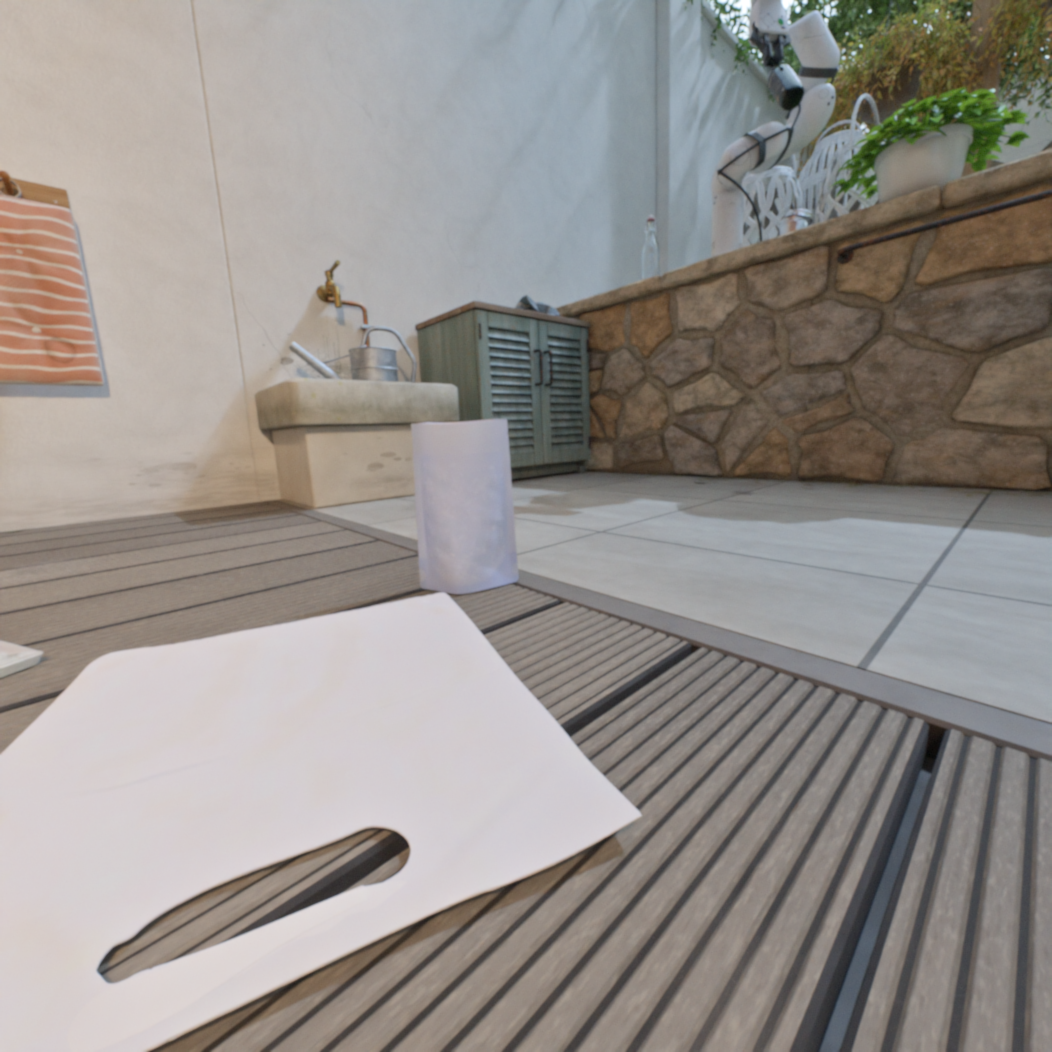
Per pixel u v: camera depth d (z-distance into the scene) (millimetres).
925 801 225
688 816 222
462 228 1915
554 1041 142
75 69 1149
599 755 266
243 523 1105
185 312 1336
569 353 1838
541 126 2142
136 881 195
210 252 1362
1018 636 383
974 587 495
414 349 1821
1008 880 184
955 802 223
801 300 1344
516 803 224
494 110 1966
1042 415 1031
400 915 173
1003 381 1063
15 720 329
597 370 1914
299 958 160
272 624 478
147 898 187
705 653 382
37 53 1106
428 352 1774
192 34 1291
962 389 1126
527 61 2057
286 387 1195
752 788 237
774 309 1405
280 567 700
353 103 1588
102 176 1198
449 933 175
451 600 490
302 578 637
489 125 1956
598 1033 143
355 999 155
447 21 1789
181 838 217
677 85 2663
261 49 1400
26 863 205
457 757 261
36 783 252
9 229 1052
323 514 1183
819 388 1339
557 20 2149
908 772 245
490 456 537
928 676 330
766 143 1387
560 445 1858
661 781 246
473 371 1581
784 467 1443
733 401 1520
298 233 1512
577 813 214
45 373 1105
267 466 1513
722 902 182
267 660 385
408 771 253
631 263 2672
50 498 1188
